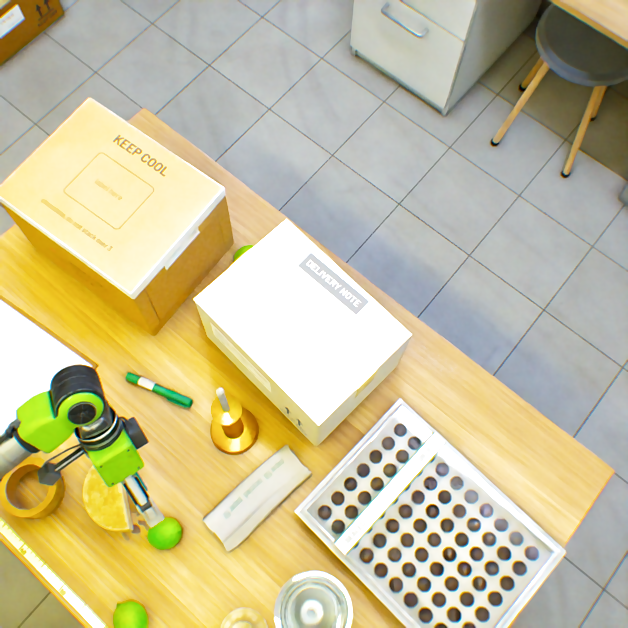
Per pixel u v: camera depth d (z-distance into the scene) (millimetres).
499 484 1302
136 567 1246
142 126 1570
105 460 1020
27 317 1406
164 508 1282
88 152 1299
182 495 1290
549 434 1335
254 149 2607
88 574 1241
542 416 1347
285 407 1268
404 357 1386
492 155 2606
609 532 2140
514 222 2509
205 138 2622
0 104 2667
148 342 1393
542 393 2291
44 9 2719
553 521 1279
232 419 1178
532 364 2325
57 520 1273
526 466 1314
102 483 1269
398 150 2611
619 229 2503
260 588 1235
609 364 2327
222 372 1372
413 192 2549
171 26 2804
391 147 2615
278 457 1300
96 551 1255
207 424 1336
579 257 2463
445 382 1369
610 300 2407
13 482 1276
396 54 2553
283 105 2676
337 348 1200
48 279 1438
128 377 1352
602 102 2694
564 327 2371
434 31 2339
